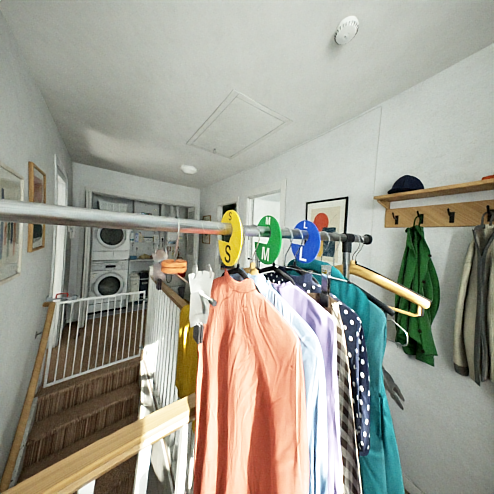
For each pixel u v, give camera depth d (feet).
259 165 10.870
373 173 6.255
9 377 5.456
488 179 4.173
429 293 4.978
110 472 7.871
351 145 6.826
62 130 9.445
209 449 1.884
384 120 6.129
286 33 4.291
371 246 6.211
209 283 1.023
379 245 6.049
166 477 5.579
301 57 4.765
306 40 4.415
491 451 4.675
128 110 7.259
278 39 4.403
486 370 4.372
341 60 4.852
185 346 5.052
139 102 6.754
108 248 15.238
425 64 5.098
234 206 22.907
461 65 5.088
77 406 8.503
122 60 5.309
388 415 1.712
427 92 5.467
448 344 5.017
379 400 1.651
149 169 13.438
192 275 0.972
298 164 8.615
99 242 14.972
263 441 1.413
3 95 4.501
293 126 7.337
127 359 9.417
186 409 2.479
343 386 1.510
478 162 4.766
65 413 8.262
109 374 8.975
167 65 5.238
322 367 1.213
